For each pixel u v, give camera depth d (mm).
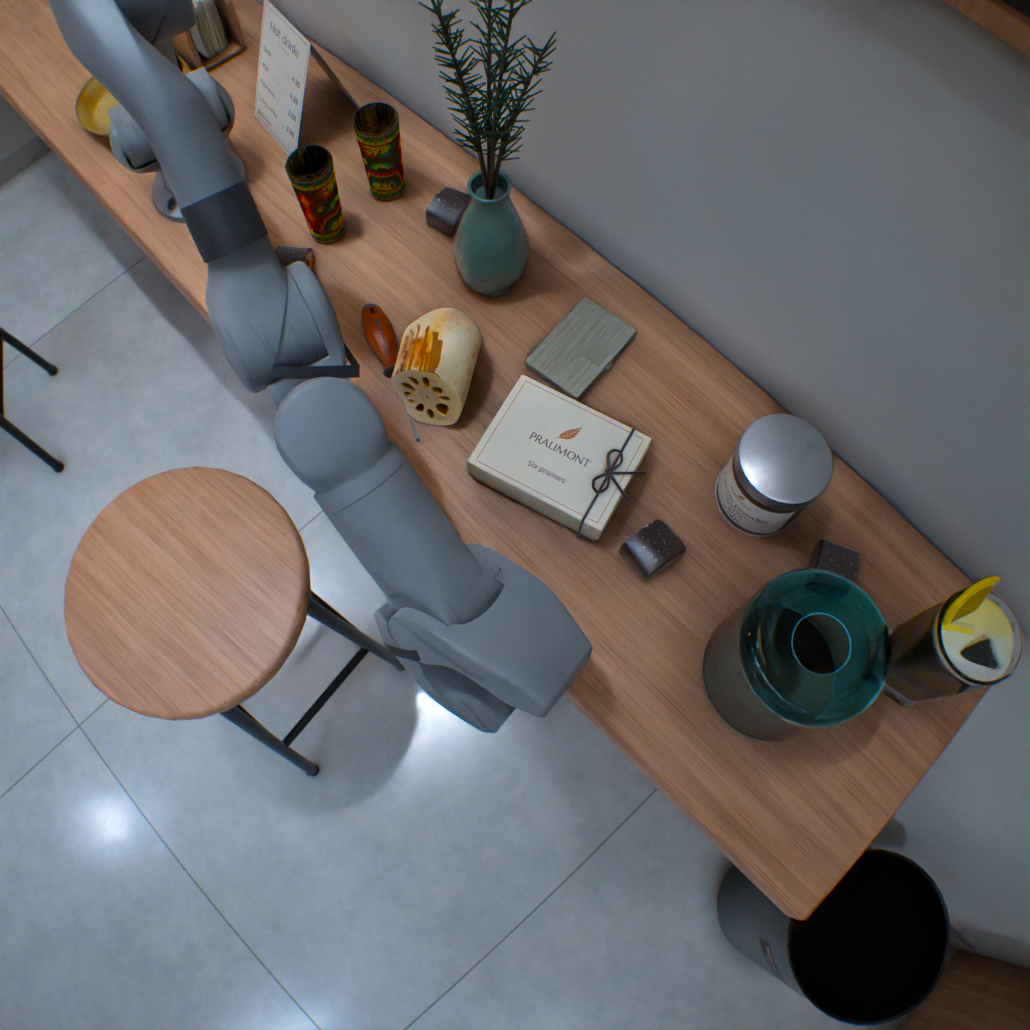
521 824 1519
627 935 1445
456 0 662
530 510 696
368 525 509
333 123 855
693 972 1418
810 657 652
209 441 1796
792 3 428
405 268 783
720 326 726
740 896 1321
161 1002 1386
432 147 840
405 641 544
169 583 970
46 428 1810
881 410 630
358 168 830
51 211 2046
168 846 1493
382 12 760
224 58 891
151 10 397
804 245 571
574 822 1520
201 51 881
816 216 541
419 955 1431
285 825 1513
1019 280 442
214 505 1006
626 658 652
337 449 490
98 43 375
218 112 720
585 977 1417
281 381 492
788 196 548
